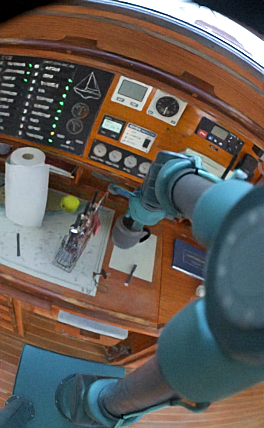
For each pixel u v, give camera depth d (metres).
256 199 0.117
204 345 0.134
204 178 0.257
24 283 0.642
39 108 0.686
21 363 0.550
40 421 0.461
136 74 0.396
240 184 0.174
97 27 0.276
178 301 0.834
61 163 1.035
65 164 1.040
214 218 0.170
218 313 0.128
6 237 0.735
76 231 0.629
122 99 0.646
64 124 0.730
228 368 0.120
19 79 0.600
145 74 0.339
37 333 1.348
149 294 0.809
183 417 1.275
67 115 0.706
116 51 0.338
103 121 0.711
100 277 0.781
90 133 0.751
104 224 0.931
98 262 0.814
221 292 0.129
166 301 0.816
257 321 0.095
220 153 0.746
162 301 0.810
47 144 0.787
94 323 1.031
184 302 0.841
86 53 0.310
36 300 0.668
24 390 0.504
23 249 0.734
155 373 0.205
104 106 0.681
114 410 0.289
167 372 0.164
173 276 0.898
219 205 0.169
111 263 0.831
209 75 0.334
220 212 0.165
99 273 0.772
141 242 0.904
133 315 0.739
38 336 1.339
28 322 1.280
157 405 0.215
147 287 0.824
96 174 1.078
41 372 0.557
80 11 0.234
